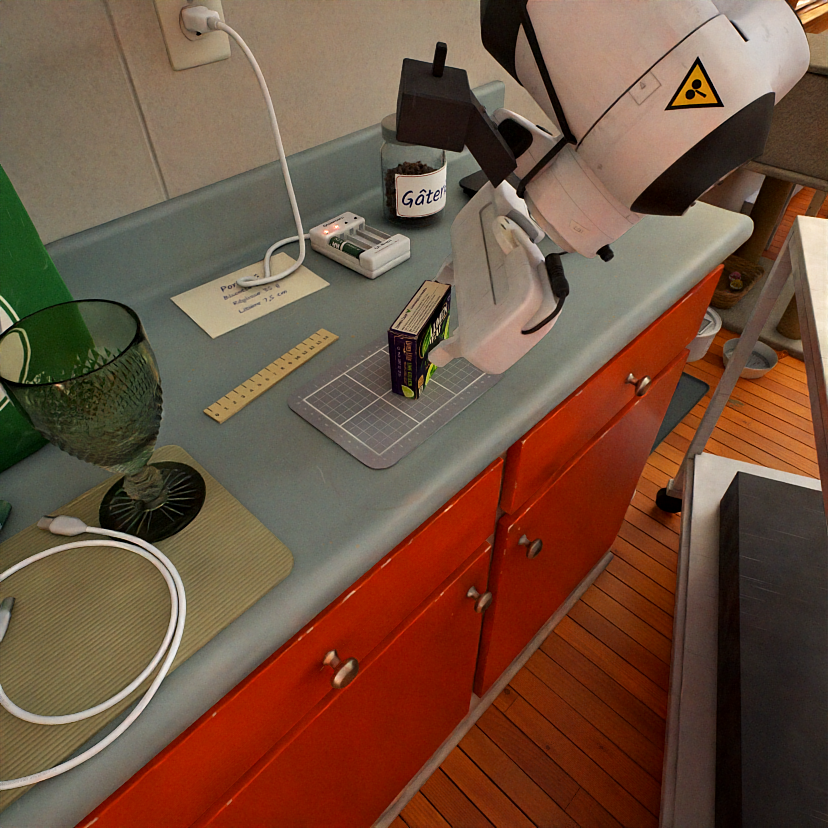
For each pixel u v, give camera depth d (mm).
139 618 396
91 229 612
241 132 683
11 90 513
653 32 294
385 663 615
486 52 904
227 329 626
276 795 574
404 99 374
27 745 342
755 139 311
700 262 715
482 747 1102
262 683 440
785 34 340
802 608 948
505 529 701
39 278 448
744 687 863
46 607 403
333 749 629
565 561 1024
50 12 506
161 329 630
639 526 1442
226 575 418
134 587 412
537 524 776
